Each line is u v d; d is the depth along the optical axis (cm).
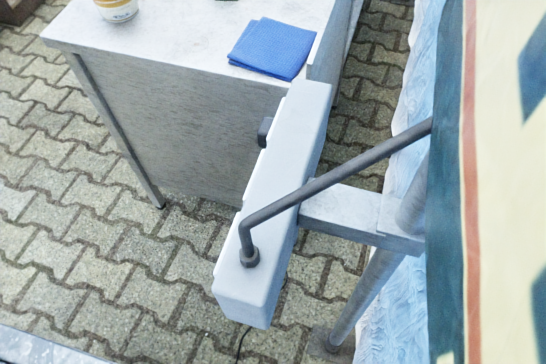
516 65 15.3
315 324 135.0
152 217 158.3
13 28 225.3
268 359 129.5
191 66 82.3
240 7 92.8
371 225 48.9
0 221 158.4
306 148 49.9
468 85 21.2
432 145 26.5
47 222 157.9
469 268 16.9
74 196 164.2
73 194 164.7
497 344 13.0
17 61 209.7
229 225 156.0
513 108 14.9
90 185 167.0
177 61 83.2
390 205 49.8
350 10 142.4
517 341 11.7
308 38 84.3
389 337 79.8
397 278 90.6
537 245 11.3
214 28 88.8
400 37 215.0
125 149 124.4
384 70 201.2
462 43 24.6
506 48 16.7
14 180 169.0
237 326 135.3
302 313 137.1
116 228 155.9
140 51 85.1
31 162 174.0
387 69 201.9
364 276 67.4
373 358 87.5
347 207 50.3
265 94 85.6
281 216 44.8
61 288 143.3
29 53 213.5
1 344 52.4
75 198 163.6
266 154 49.5
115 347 132.1
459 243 18.6
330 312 137.1
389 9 228.1
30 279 145.6
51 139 181.2
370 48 210.7
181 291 141.9
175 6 93.5
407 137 29.0
